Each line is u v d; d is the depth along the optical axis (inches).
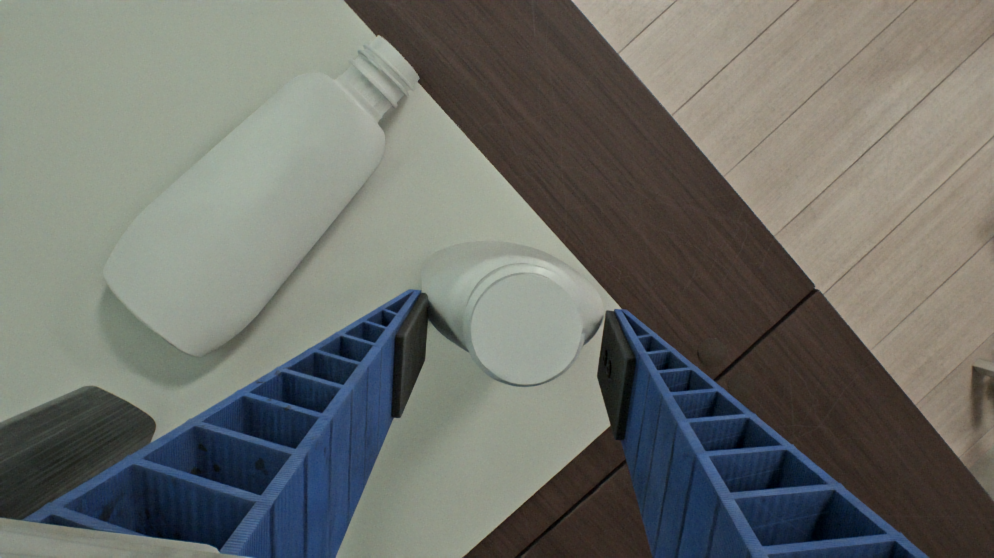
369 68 8.83
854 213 45.99
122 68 9.56
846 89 45.21
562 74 9.92
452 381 10.17
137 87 9.60
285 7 9.59
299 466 2.70
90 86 9.57
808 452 10.60
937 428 47.64
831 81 45.12
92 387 9.82
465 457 10.29
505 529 10.49
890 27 44.97
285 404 3.27
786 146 45.37
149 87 9.61
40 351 9.87
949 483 10.75
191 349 9.14
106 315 9.86
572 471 10.45
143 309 8.83
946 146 45.86
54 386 9.92
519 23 9.82
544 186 10.05
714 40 44.54
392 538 10.35
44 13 9.45
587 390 10.28
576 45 9.89
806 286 10.36
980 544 10.88
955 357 47.23
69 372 9.91
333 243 9.92
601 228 10.14
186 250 8.79
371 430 4.20
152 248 8.82
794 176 45.58
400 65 8.88
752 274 10.30
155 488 2.56
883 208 46.05
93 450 8.43
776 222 45.80
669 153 10.09
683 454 3.32
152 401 10.00
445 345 10.12
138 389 9.98
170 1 9.51
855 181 45.79
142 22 9.52
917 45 45.16
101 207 9.72
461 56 9.83
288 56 9.65
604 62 9.93
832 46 44.91
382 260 9.97
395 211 9.91
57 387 9.92
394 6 9.73
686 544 3.12
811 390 10.51
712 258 10.25
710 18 44.40
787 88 45.03
